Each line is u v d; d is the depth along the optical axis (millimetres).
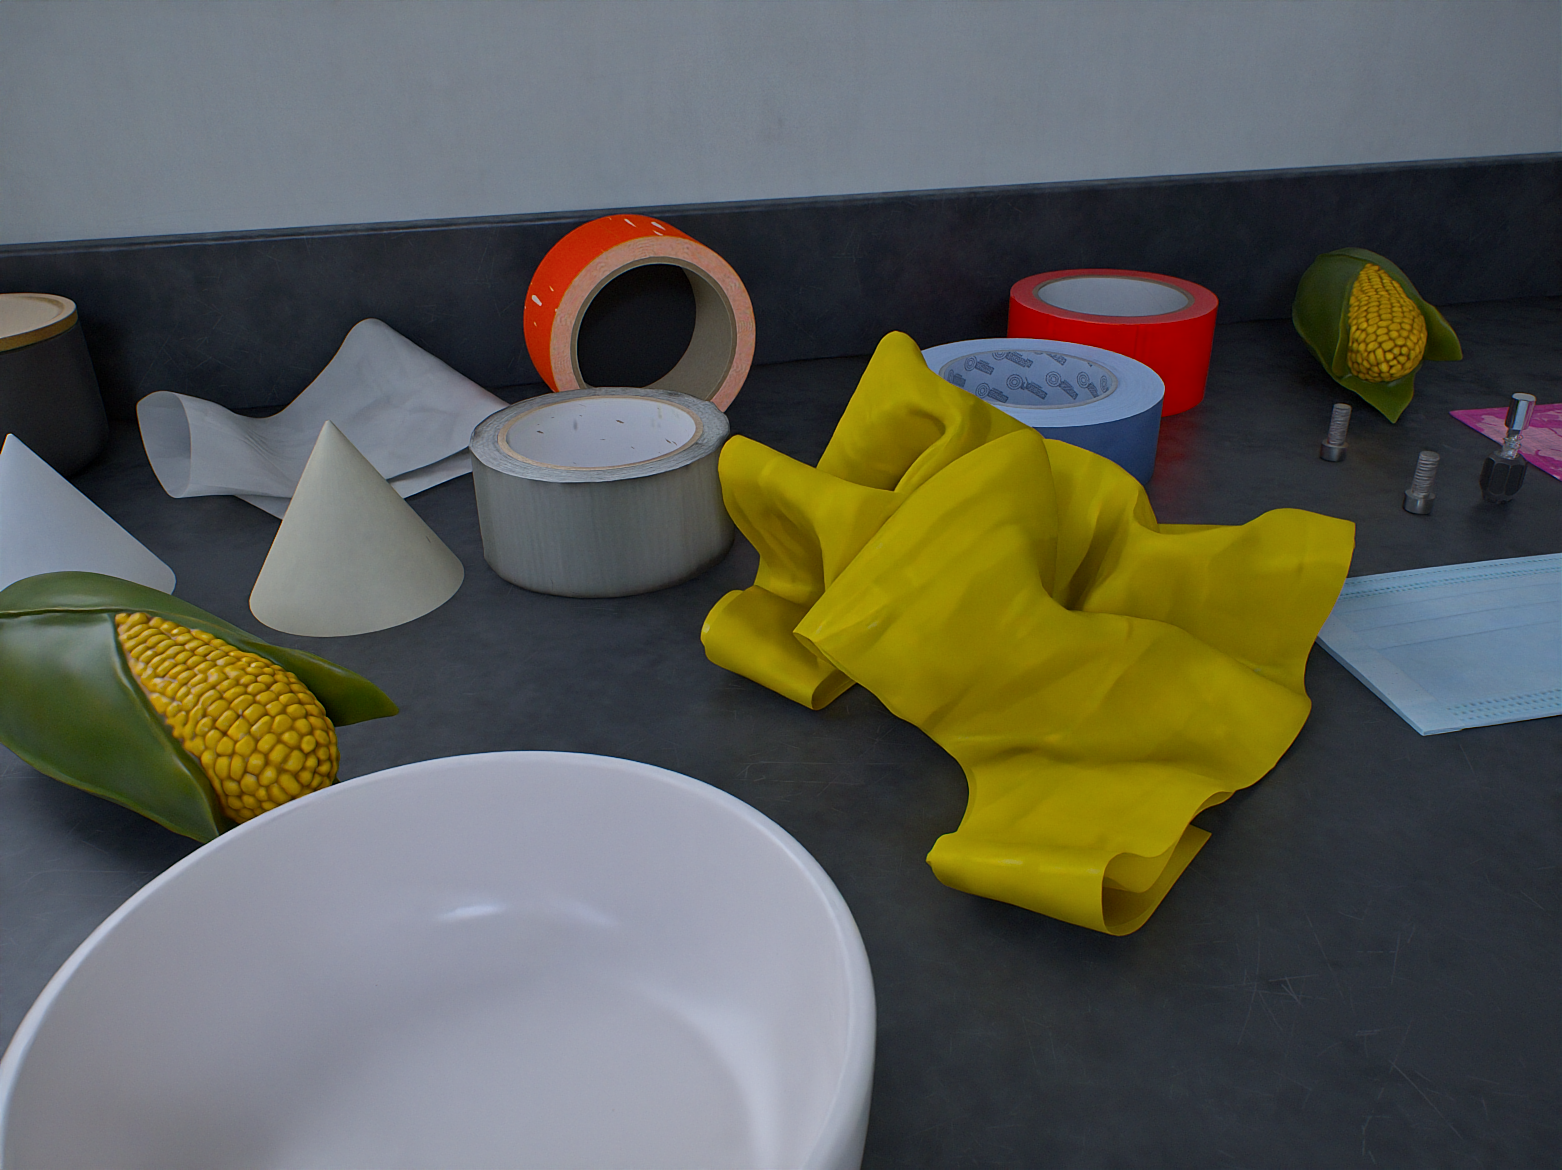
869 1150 269
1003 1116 277
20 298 594
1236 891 339
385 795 294
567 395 545
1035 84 712
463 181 664
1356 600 473
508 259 666
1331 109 761
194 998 271
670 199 693
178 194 635
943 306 737
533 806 304
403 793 295
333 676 354
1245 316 787
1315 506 552
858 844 357
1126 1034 296
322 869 292
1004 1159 267
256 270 640
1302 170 757
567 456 547
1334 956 318
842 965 244
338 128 638
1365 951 319
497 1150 260
